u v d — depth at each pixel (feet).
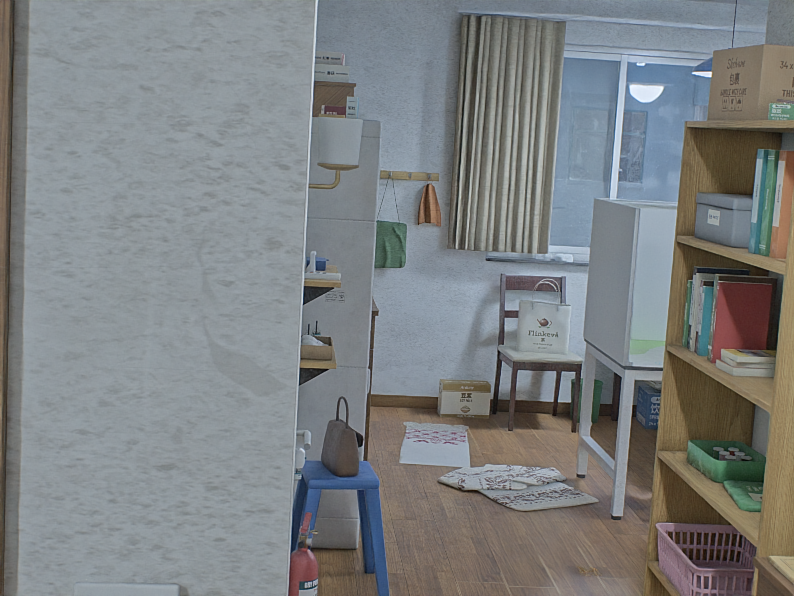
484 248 25.637
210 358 3.411
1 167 3.261
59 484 3.426
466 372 26.312
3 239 3.286
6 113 3.243
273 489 3.475
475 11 24.945
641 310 21.556
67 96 3.287
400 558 17.079
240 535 3.485
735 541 13.066
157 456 3.437
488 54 25.130
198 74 3.306
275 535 3.493
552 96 25.366
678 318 12.690
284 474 3.472
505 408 26.459
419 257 25.902
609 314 19.902
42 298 3.354
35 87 3.278
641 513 19.820
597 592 16.242
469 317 26.156
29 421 3.396
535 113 25.349
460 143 25.354
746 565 12.728
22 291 3.347
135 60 3.288
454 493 20.300
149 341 3.392
